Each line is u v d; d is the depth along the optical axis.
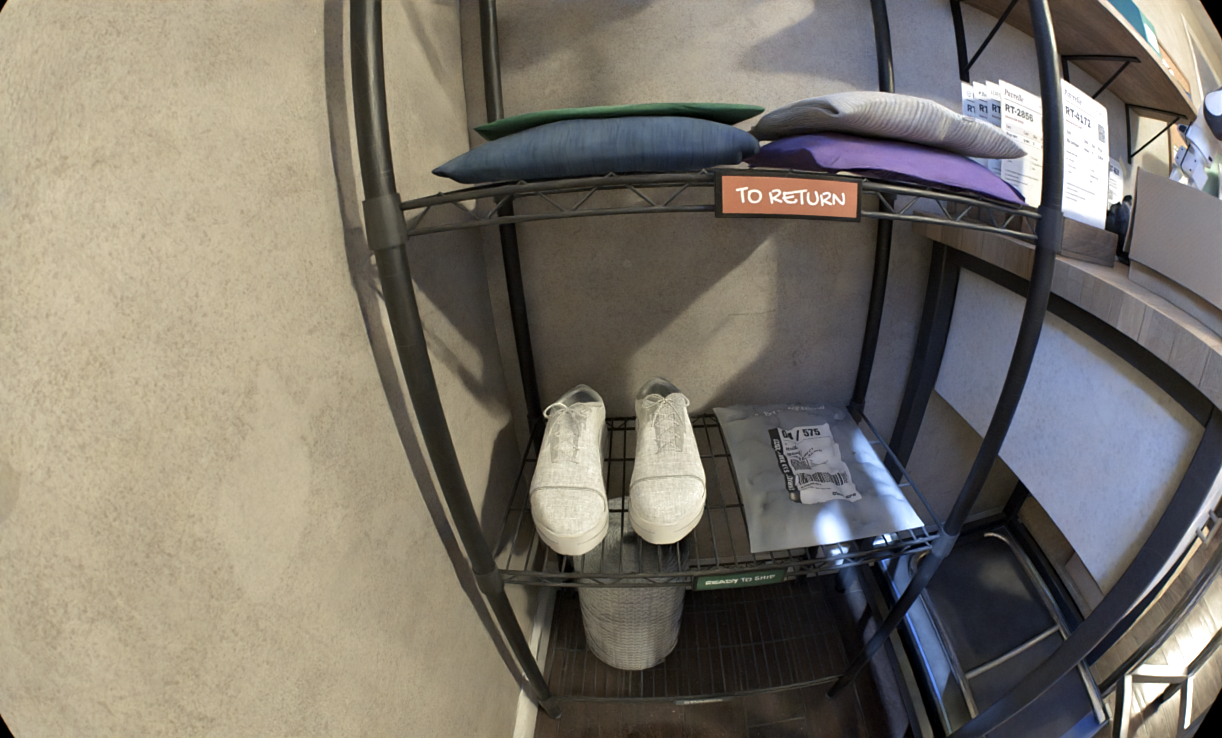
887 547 0.419
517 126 0.311
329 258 0.289
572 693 0.740
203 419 0.168
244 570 0.178
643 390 0.637
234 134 0.172
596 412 0.579
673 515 0.459
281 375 0.238
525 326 0.668
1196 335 0.089
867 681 0.649
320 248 0.277
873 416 0.746
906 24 0.426
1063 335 0.313
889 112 0.225
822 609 0.855
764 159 0.381
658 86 0.529
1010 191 0.236
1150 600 0.207
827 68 0.488
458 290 0.556
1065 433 0.307
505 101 0.548
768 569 0.426
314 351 0.274
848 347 0.686
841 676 0.599
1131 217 0.203
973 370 0.507
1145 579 0.116
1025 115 0.331
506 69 0.525
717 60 0.504
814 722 0.599
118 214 0.102
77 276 0.082
